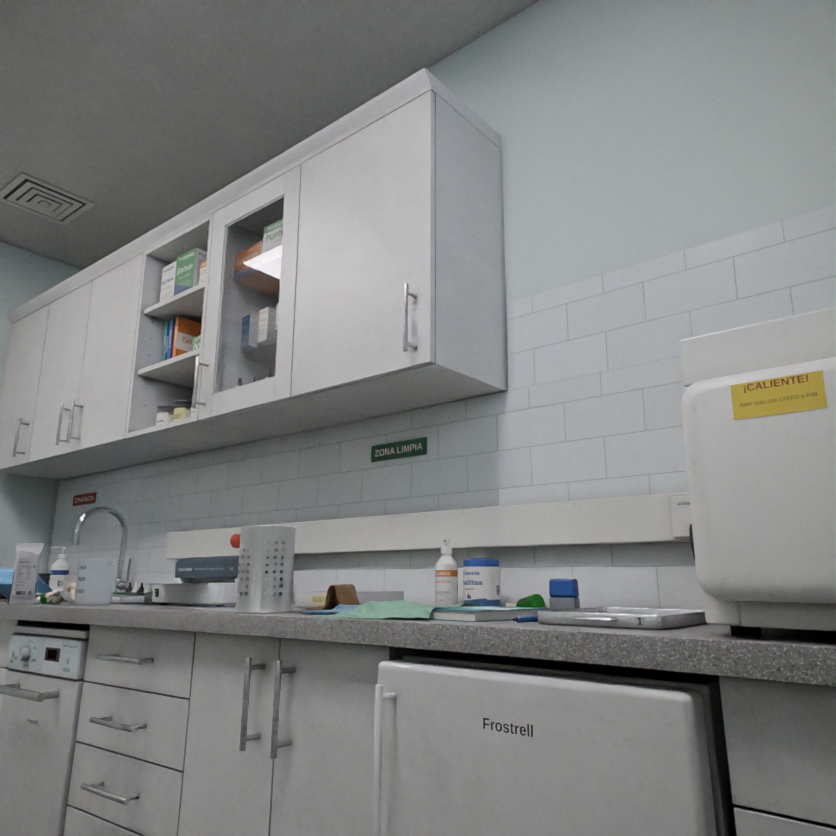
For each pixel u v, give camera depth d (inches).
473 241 71.46
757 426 33.29
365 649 48.48
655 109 67.58
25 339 127.40
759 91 61.38
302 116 99.14
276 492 93.59
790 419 32.44
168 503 110.37
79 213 125.24
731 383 34.48
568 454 66.30
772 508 32.24
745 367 36.04
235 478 100.16
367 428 84.60
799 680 30.29
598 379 65.73
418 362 63.70
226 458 102.52
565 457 66.45
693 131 64.62
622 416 63.49
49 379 117.25
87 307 112.84
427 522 73.66
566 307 69.48
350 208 74.21
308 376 73.61
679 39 67.36
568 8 76.83
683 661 33.40
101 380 104.86
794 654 30.57
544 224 73.50
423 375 66.93
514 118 78.92
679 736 32.94
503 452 71.13
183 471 109.32
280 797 51.13
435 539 72.55
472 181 73.05
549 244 72.61
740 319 58.38
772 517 32.17
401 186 69.61
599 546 62.62
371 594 69.55
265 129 102.03
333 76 91.41
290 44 86.19
